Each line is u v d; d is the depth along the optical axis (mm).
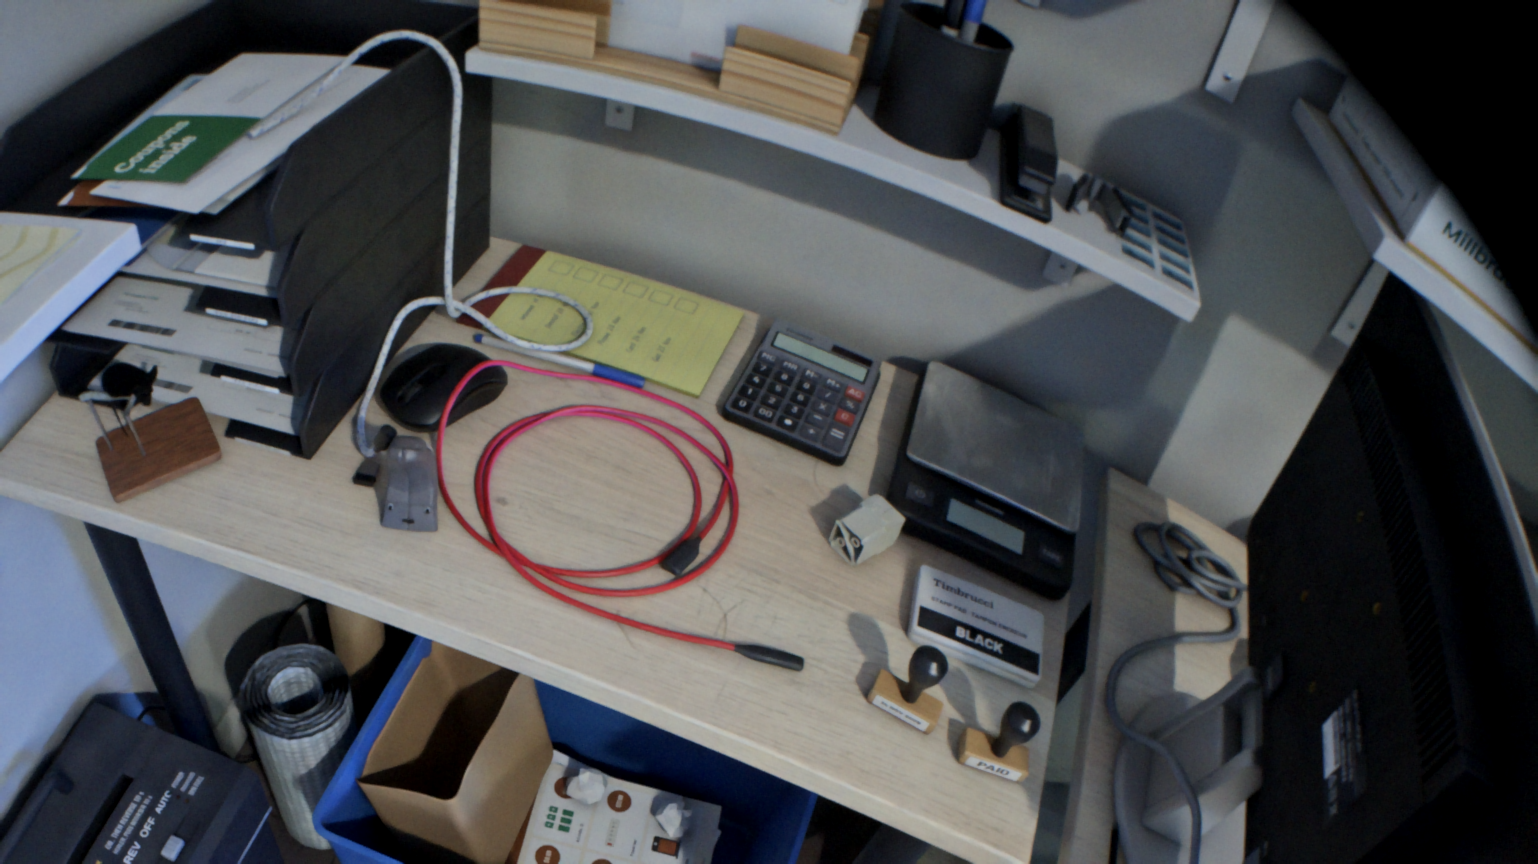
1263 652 522
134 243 464
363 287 691
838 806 1463
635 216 813
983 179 536
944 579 691
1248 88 422
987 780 643
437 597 694
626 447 754
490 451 746
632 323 814
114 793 1015
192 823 995
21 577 884
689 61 567
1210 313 606
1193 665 689
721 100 556
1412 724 327
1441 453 342
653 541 716
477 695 1320
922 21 497
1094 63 482
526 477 739
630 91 571
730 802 1410
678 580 696
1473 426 310
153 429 748
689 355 797
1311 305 536
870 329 811
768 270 806
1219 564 716
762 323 827
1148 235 527
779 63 511
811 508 734
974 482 709
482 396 755
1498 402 468
